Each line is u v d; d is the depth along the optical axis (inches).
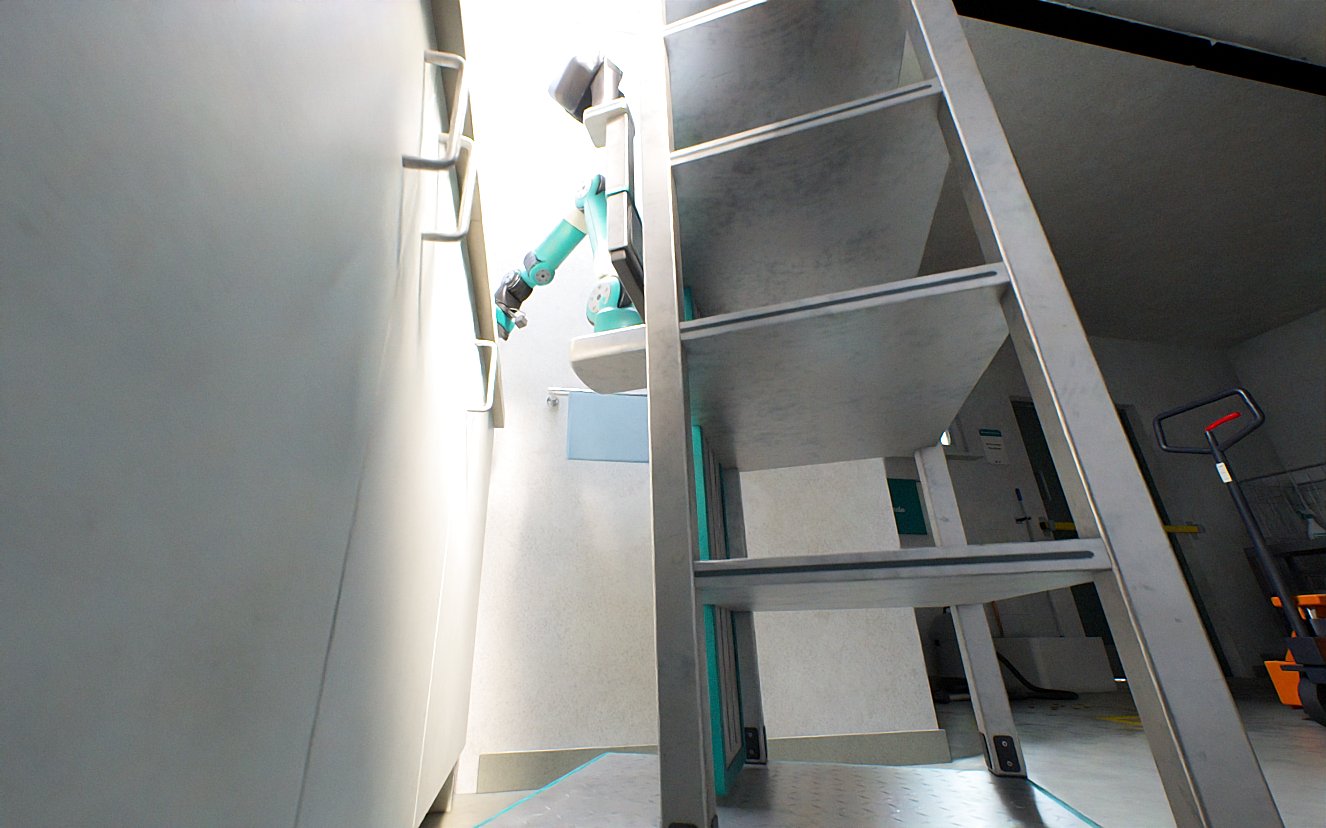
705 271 34.14
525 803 25.35
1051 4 86.70
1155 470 176.68
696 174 26.99
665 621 18.49
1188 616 14.27
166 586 6.83
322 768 12.62
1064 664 120.57
